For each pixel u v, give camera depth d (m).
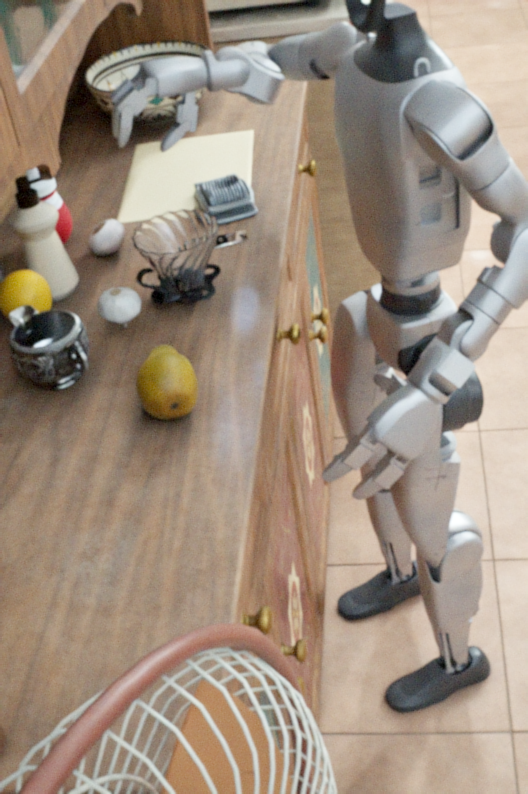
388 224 1.367
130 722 0.892
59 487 1.145
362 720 1.878
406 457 1.358
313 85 2.314
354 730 1.864
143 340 1.345
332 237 2.552
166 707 0.524
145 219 1.602
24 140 1.017
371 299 1.560
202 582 1.007
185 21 1.995
